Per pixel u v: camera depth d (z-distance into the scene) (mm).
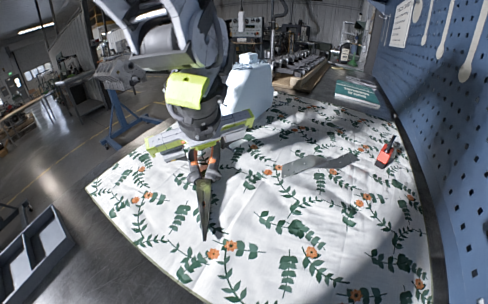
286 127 475
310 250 222
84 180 303
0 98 4205
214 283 186
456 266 134
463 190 172
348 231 241
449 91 244
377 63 1080
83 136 2152
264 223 257
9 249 125
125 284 168
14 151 1847
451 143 227
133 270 185
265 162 363
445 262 173
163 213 261
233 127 301
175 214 262
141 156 372
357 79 1025
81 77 2166
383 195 293
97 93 2910
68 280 146
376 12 988
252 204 283
